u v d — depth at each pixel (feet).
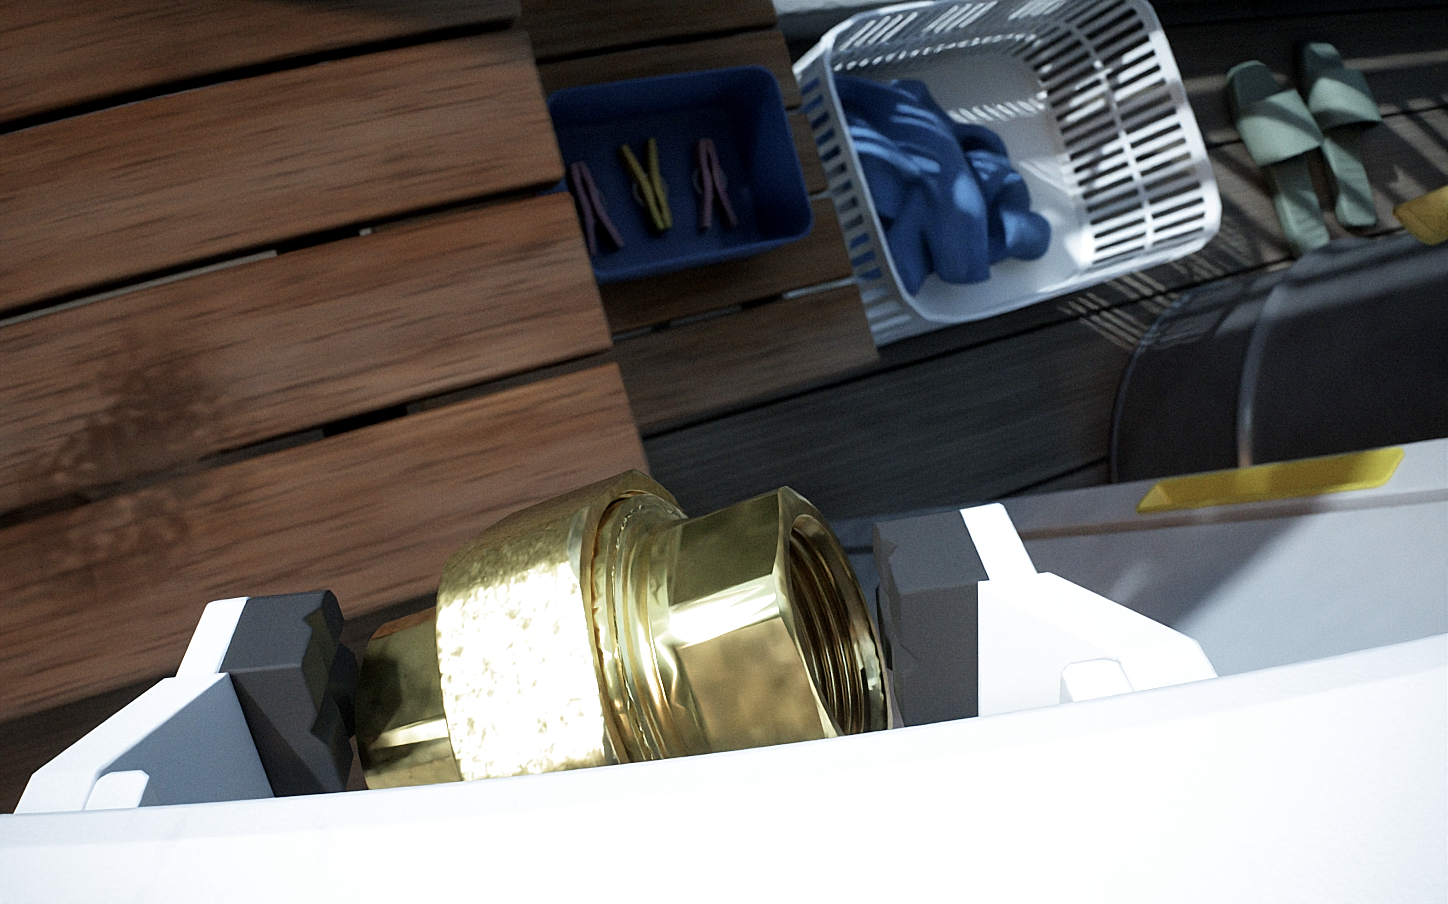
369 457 1.385
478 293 1.447
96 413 1.276
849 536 3.861
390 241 1.413
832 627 0.523
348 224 1.402
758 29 2.923
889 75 4.552
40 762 3.318
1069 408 4.738
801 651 0.433
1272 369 4.108
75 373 1.270
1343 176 5.384
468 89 1.461
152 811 0.340
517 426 1.451
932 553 0.467
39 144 1.269
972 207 4.308
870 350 2.928
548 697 0.433
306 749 0.462
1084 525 2.831
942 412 4.523
